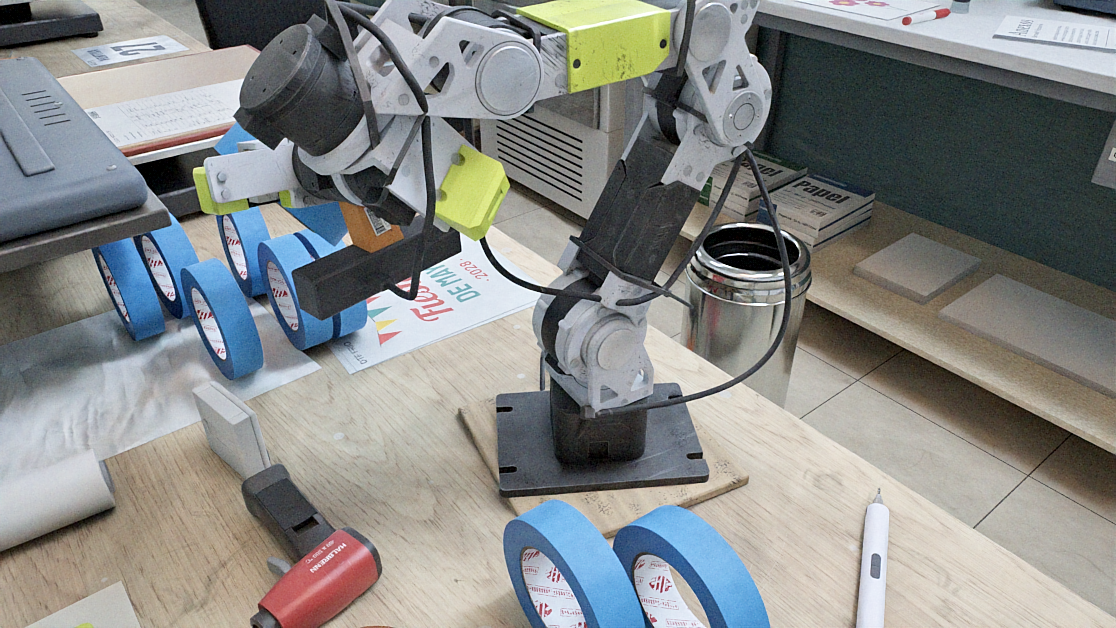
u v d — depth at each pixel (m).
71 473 0.638
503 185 0.487
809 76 2.681
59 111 0.836
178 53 1.811
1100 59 1.423
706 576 0.474
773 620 0.582
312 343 0.830
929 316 2.032
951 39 1.535
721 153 0.597
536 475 0.677
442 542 0.642
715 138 0.580
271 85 0.415
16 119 0.802
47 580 0.611
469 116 0.458
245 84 0.437
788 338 1.634
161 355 0.851
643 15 0.496
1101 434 1.663
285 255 0.796
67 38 1.918
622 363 0.633
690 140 0.574
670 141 0.613
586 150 2.611
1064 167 2.160
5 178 0.694
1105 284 2.183
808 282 1.598
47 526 0.631
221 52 1.370
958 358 1.883
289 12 2.406
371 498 0.682
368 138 0.439
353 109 0.435
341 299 0.520
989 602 0.595
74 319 0.910
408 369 0.832
